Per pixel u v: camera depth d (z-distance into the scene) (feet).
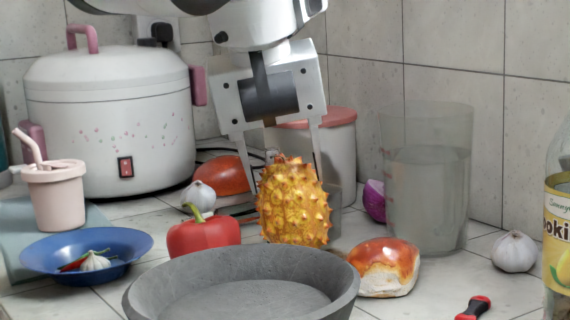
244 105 2.607
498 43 3.205
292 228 2.917
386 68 3.843
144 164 3.958
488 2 3.207
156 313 2.488
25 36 4.679
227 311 2.506
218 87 2.631
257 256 2.774
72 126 3.835
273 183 2.913
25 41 4.685
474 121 3.407
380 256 2.698
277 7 2.516
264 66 2.596
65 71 3.806
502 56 3.200
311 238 2.939
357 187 4.145
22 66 4.704
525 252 2.860
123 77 3.817
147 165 3.968
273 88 2.609
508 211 3.341
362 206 3.811
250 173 2.884
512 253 2.857
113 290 2.901
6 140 4.736
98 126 3.834
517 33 3.111
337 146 3.663
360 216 3.658
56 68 3.830
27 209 3.943
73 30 4.068
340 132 3.657
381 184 3.583
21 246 3.385
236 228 2.954
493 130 3.323
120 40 5.009
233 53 2.624
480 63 3.311
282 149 3.651
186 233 2.852
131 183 3.959
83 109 3.807
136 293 2.431
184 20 5.227
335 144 3.654
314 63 2.648
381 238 2.795
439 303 2.683
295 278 2.723
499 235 3.331
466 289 2.790
